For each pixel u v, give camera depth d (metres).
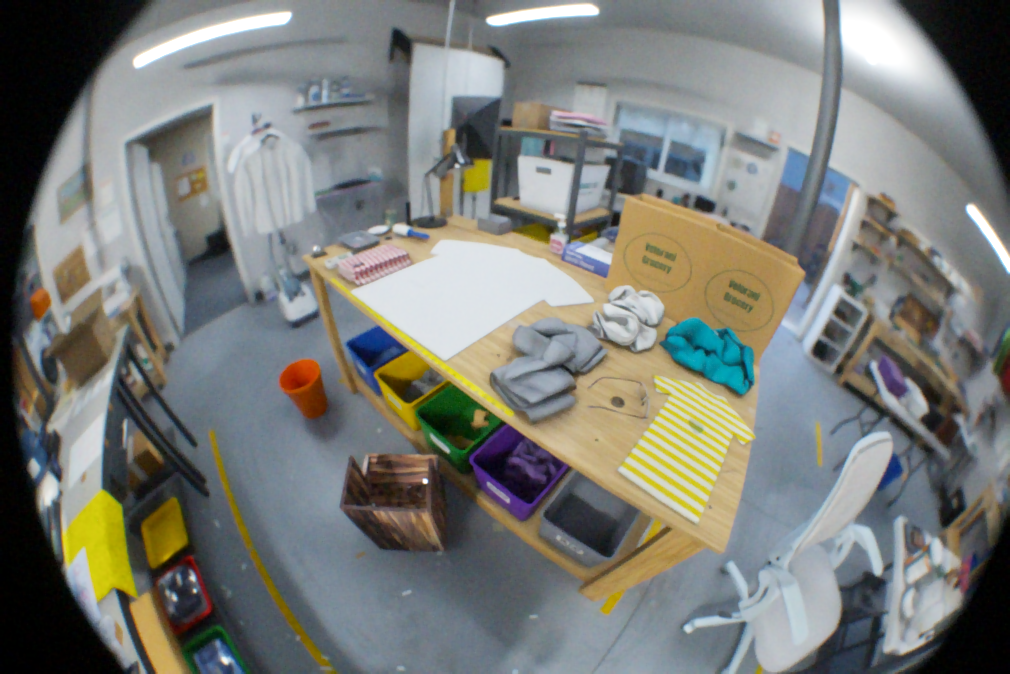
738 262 0.811
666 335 0.941
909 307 1.601
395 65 2.235
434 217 1.583
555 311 1.004
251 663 0.390
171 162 2.006
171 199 2.324
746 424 0.685
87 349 0.349
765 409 1.949
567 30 2.676
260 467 1.239
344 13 1.425
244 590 0.726
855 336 2.297
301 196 1.690
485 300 1.008
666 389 0.758
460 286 1.067
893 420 1.852
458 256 1.267
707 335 0.815
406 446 1.530
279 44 1.214
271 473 1.234
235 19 0.527
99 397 0.356
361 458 1.429
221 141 1.382
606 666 0.773
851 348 2.378
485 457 1.205
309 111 1.904
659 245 0.963
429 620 0.890
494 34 2.759
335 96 1.941
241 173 1.246
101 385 0.390
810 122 1.696
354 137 2.436
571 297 1.077
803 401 2.043
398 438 1.560
